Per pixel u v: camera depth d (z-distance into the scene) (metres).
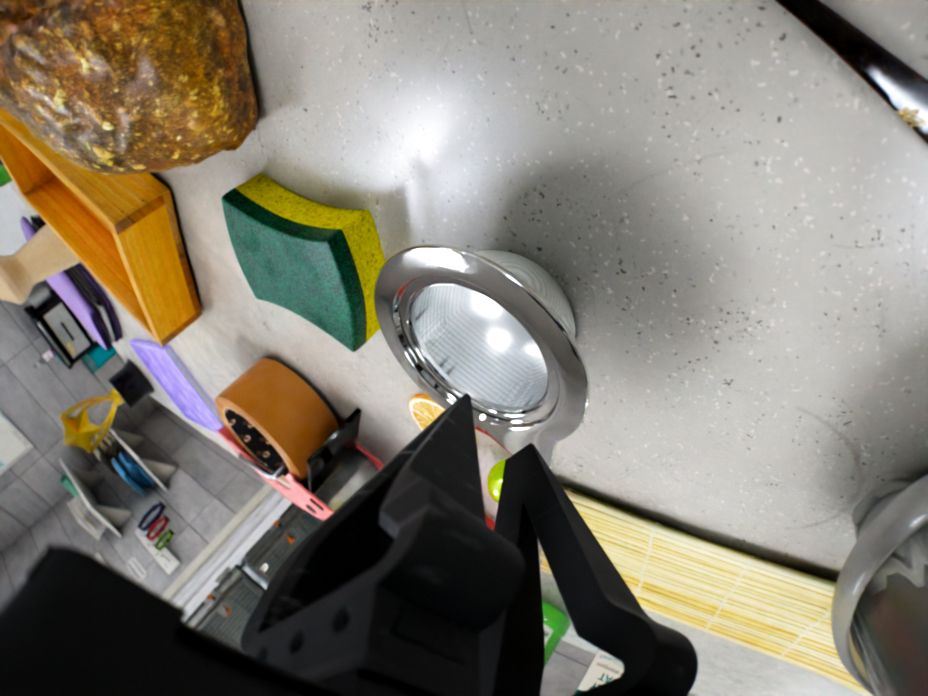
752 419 0.178
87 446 0.867
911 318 0.120
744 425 0.182
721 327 0.163
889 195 0.106
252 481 2.472
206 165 0.281
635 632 0.092
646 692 0.086
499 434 0.202
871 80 0.091
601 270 0.177
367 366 0.322
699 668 0.356
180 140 0.187
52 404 2.604
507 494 0.143
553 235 0.179
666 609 0.294
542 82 0.144
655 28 0.115
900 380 0.132
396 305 0.187
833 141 0.107
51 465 2.628
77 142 0.184
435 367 0.205
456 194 0.191
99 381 2.853
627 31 0.120
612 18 0.120
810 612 0.218
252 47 0.197
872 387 0.140
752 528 0.216
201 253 0.365
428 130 0.179
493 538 0.074
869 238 0.116
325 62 0.182
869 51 0.088
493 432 0.204
